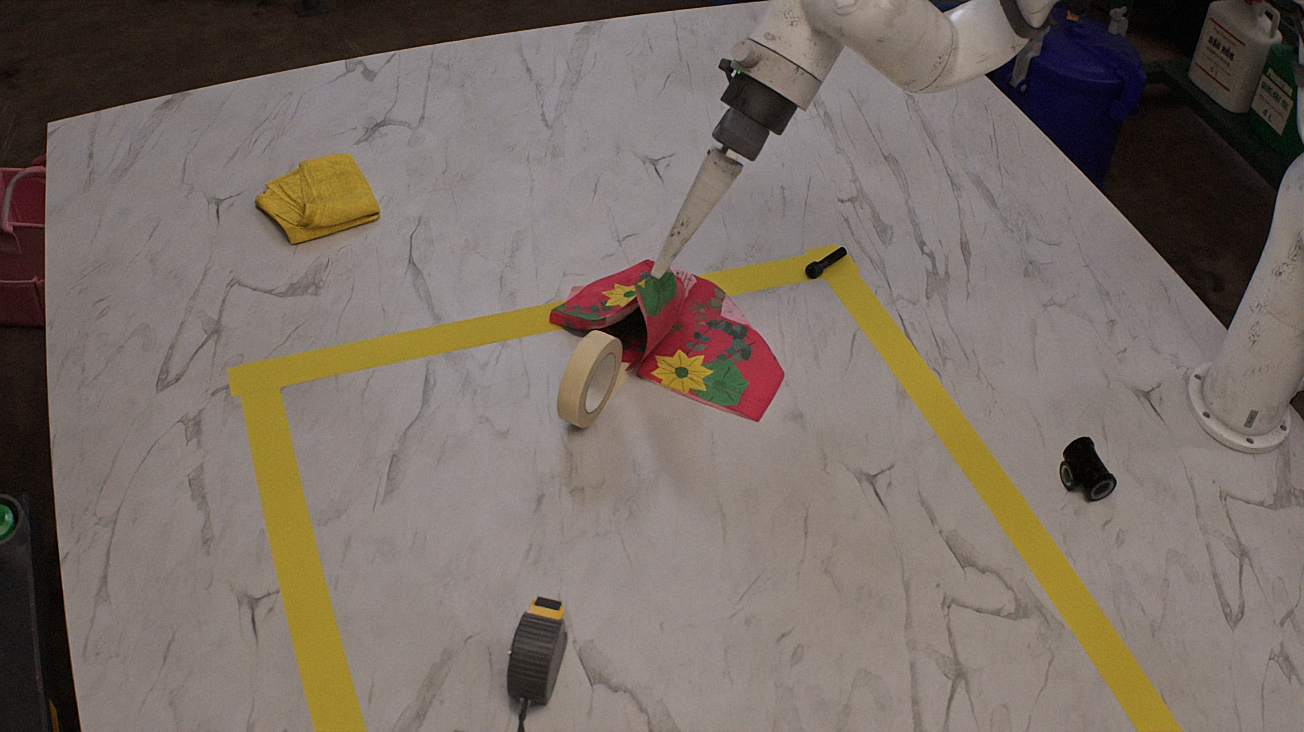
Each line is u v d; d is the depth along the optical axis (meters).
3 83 2.779
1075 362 1.242
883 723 0.931
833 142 1.483
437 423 1.117
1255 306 1.100
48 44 2.918
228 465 1.059
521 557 1.020
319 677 0.919
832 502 1.088
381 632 0.955
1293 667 0.981
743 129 1.024
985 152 1.501
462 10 3.098
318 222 1.264
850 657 0.974
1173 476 1.138
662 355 1.191
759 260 1.313
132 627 0.929
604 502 1.069
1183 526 1.093
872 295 1.288
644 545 1.039
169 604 0.950
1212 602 1.031
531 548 1.028
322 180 1.333
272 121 1.434
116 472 1.040
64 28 2.978
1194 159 2.916
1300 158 1.030
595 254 1.299
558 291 1.254
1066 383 1.218
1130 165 2.856
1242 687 0.965
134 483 1.033
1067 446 1.124
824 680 0.957
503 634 0.965
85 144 1.385
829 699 0.945
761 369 1.182
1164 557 1.065
